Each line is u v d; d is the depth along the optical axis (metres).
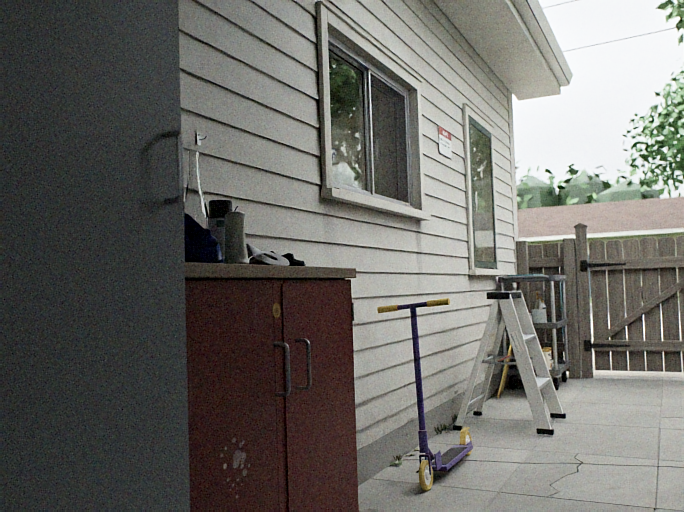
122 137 1.010
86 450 0.920
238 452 1.322
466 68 4.824
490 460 3.185
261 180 2.286
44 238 0.874
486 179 5.310
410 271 3.546
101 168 0.969
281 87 2.441
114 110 0.997
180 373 1.103
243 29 2.234
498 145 5.627
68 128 0.918
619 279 5.758
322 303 1.672
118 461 0.972
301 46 2.588
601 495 2.612
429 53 4.043
